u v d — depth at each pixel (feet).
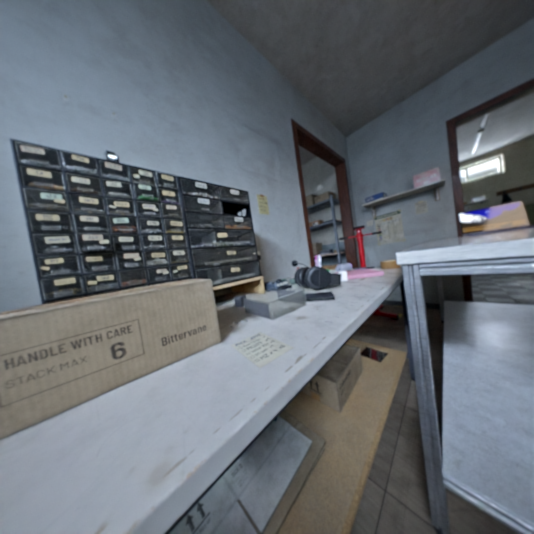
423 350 1.555
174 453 0.489
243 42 4.143
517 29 4.829
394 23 4.322
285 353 0.920
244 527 1.443
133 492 0.413
